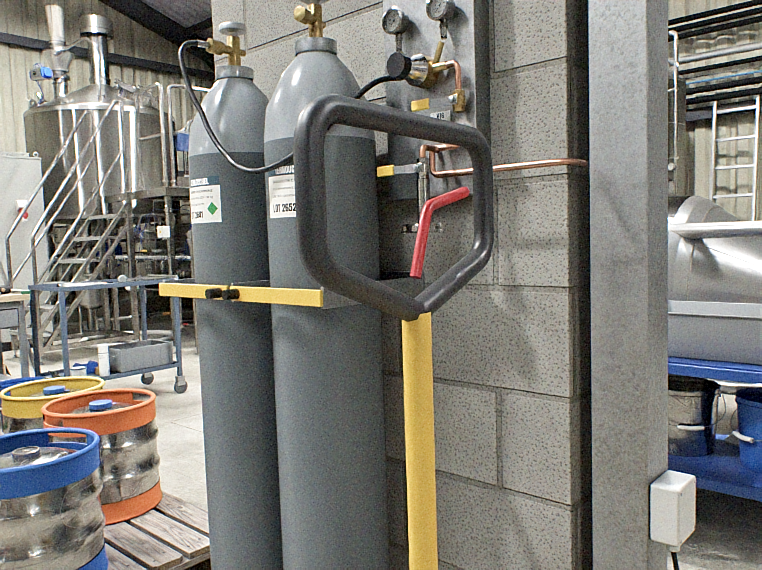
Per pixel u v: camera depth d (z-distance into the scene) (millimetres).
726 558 2177
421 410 735
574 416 1192
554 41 1142
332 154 1236
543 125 1169
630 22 1072
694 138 6803
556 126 1152
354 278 631
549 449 1213
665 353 1162
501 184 1236
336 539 1291
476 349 1305
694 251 3104
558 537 1215
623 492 1144
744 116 6466
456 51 1221
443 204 777
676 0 6800
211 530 1534
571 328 1173
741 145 6504
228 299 1312
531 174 1193
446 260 1337
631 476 1132
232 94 1446
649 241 1090
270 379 1478
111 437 2251
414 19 1280
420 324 728
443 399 1371
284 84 1270
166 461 3331
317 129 584
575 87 1158
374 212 1314
